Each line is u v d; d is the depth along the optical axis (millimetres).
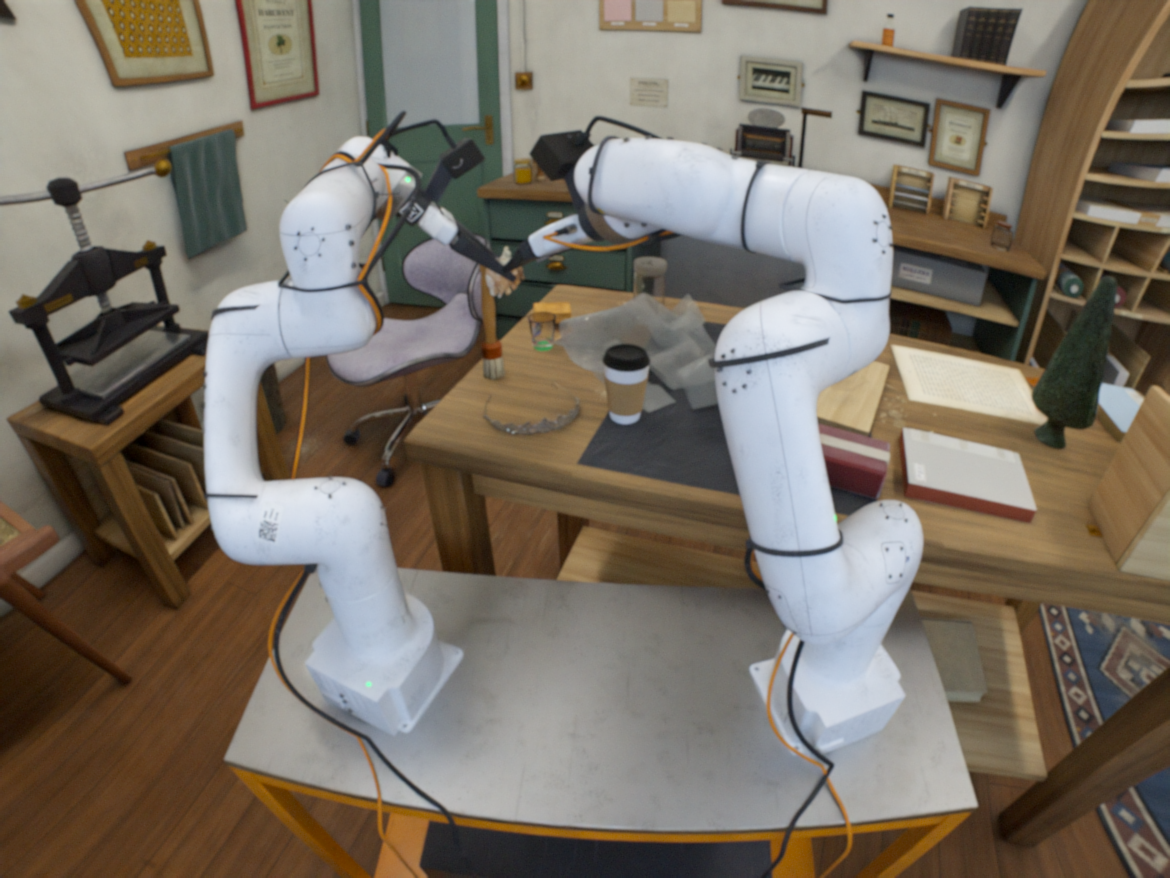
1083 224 1900
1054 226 1827
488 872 899
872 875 681
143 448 1783
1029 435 893
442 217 714
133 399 1481
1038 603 1321
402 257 3360
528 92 2624
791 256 473
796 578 443
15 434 1537
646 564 1557
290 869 1058
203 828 1105
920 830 586
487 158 2876
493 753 616
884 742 605
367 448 2350
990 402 978
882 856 666
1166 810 1101
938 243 1908
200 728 1320
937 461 796
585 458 846
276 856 1078
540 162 646
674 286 2966
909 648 710
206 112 1973
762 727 637
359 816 1187
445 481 928
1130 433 652
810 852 1004
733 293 2890
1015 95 1939
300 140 2544
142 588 1698
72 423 1384
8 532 1132
